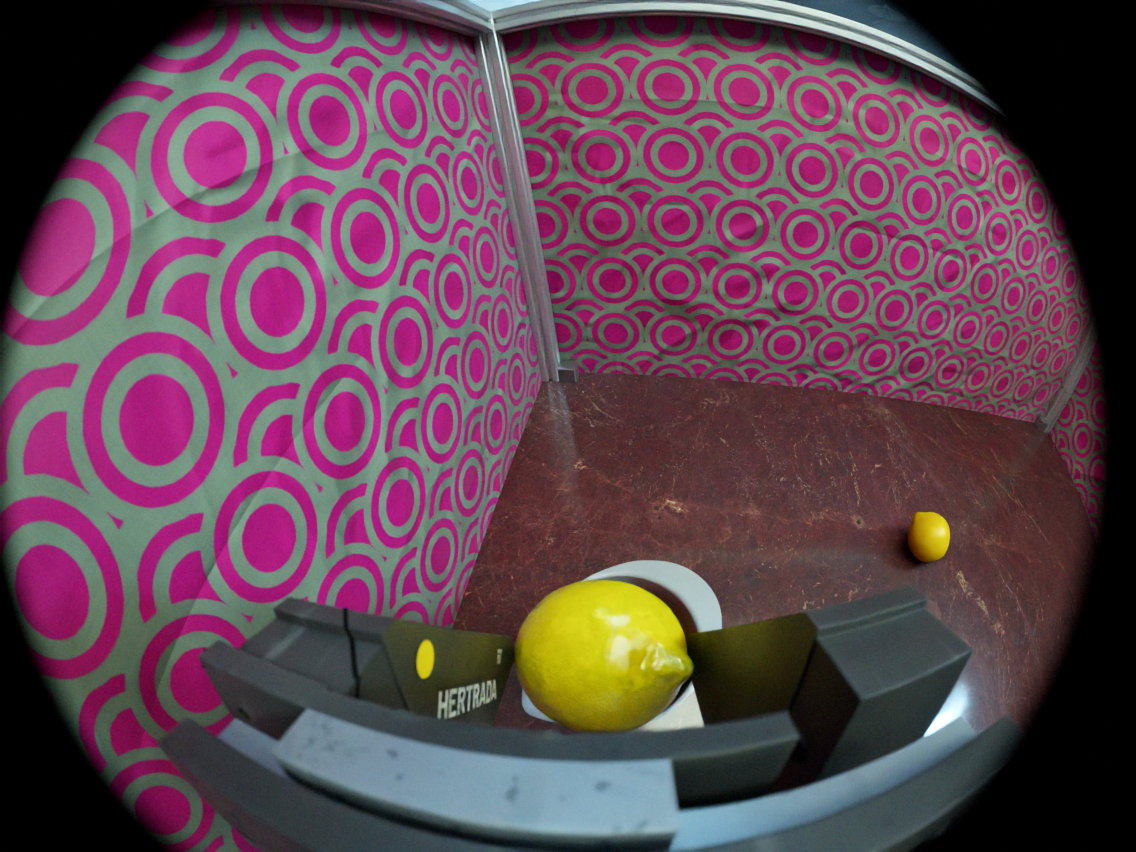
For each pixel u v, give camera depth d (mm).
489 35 266
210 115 84
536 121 369
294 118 133
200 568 125
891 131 230
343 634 51
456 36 244
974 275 294
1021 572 231
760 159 336
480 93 321
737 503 439
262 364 161
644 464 505
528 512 481
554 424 583
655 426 550
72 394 62
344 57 142
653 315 549
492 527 472
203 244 111
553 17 241
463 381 388
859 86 208
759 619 336
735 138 327
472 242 371
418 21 185
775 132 303
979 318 332
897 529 356
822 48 192
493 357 456
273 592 169
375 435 262
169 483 112
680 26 236
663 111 327
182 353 114
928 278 342
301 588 191
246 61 84
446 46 236
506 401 508
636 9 218
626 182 410
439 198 297
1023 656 158
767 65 241
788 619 52
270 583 168
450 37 236
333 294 204
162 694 87
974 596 253
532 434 575
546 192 443
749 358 555
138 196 69
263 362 162
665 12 221
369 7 129
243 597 149
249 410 156
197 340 121
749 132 315
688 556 405
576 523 460
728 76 269
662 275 497
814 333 485
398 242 256
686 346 573
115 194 58
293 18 90
